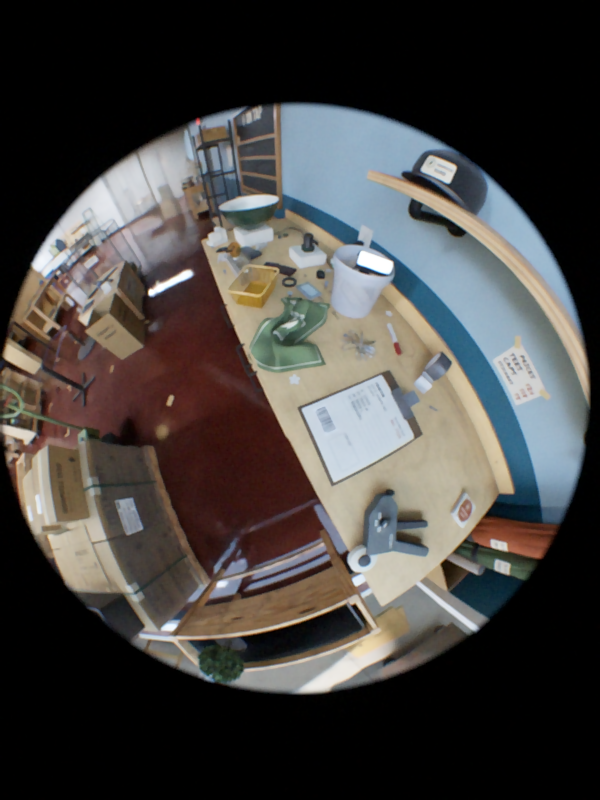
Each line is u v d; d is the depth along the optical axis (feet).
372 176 0.657
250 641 1.415
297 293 2.115
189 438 4.390
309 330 1.914
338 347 1.854
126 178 7.120
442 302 1.468
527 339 0.758
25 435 3.009
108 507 2.003
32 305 3.531
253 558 3.455
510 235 0.472
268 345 1.812
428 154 0.338
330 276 2.256
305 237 1.993
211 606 1.785
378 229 1.619
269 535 3.677
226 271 2.302
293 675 1.750
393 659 1.722
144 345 5.373
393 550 1.112
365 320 1.992
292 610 1.457
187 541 3.440
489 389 1.314
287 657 1.034
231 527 3.707
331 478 1.440
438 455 1.494
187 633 1.068
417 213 0.677
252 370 5.031
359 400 1.651
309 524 3.784
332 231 2.317
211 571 3.247
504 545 0.809
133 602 1.212
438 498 1.353
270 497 3.989
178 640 0.933
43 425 4.126
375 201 1.355
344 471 1.449
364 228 1.767
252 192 3.509
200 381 4.913
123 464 2.930
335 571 2.020
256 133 1.508
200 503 3.864
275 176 2.312
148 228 10.378
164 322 5.696
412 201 0.621
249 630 1.181
